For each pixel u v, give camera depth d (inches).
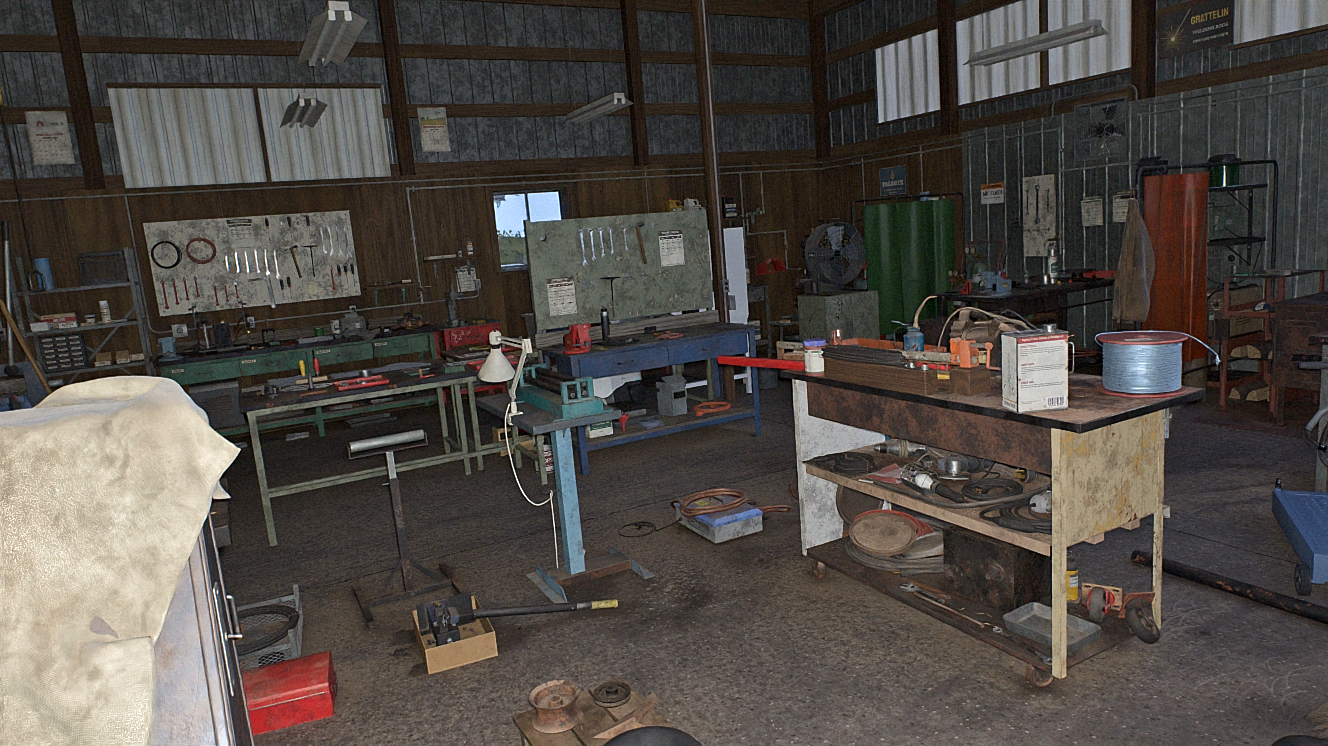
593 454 249.01
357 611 151.74
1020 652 107.84
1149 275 219.29
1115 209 298.81
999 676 113.14
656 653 127.49
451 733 110.71
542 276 241.01
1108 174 299.43
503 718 113.27
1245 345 234.08
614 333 253.04
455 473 240.74
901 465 138.85
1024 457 105.80
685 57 398.99
